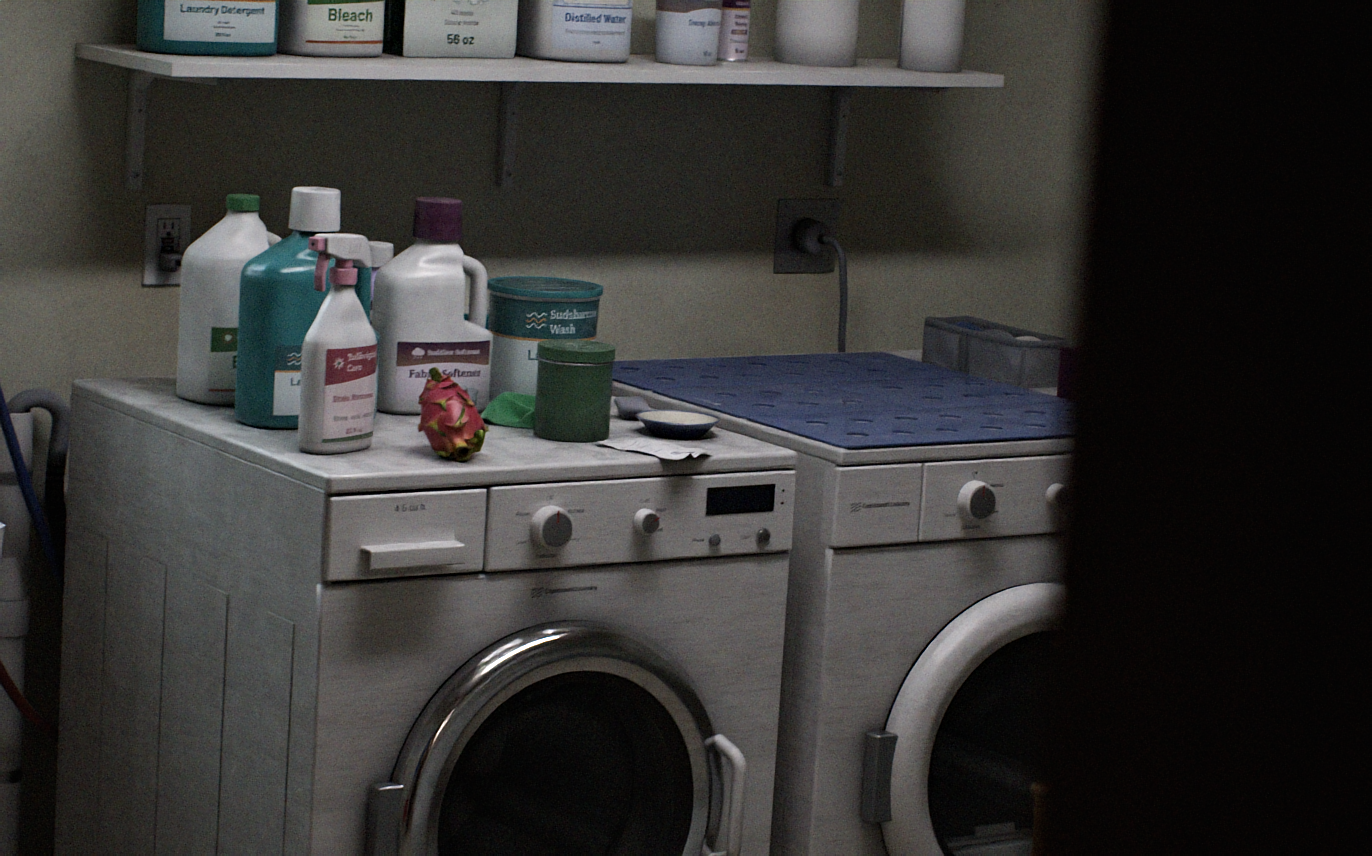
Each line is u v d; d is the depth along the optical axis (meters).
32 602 5.289
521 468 4.652
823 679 4.972
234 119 5.336
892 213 6.005
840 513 4.936
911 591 5.028
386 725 4.611
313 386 4.620
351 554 4.538
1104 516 0.469
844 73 5.537
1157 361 0.459
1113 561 0.468
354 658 4.569
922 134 6.012
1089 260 0.469
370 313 4.900
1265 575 0.429
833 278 5.963
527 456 4.715
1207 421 0.452
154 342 5.326
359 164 5.459
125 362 5.306
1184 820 0.458
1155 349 0.460
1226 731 0.452
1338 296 0.417
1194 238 0.453
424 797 4.603
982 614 5.062
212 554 4.766
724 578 4.855
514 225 5.621
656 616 4.806
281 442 4.706
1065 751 0.477
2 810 5.235
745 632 4.888
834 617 4.964
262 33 5.120
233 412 4.906
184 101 5.289
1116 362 0.466
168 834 4.902
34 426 5.246
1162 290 0.458
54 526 5.228
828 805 5.012
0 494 5.162
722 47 5.627
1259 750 0.431
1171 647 0.459
